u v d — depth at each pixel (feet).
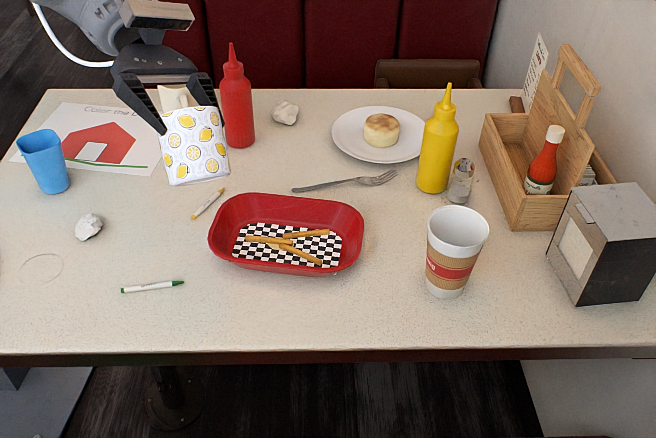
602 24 3.581
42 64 9.493
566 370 4.117
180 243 3.041
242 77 3.405
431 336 2.629
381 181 3.442
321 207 3.098
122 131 3.794
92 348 2.551
